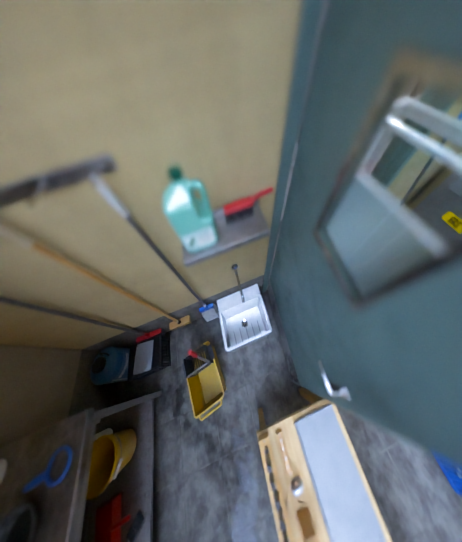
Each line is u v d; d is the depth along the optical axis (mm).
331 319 628
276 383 1539
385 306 380
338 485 785
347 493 771
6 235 485
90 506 1154
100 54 338
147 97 408
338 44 379
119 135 444
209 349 1394
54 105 367
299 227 763
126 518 1034
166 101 425
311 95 508
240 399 1510
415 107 670
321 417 903
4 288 682
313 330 816
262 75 453
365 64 326
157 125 456
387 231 460
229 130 528
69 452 774
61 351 1260
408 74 259
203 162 576
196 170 589
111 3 301
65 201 518
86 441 811
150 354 1555
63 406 1187
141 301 1066
